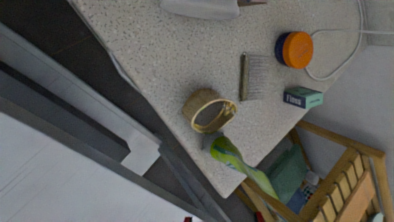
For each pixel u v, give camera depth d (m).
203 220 0.448
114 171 0.335
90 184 0.317
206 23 0.285
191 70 0.282
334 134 0.819
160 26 0.252
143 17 0.240
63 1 0.849
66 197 0.303
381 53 0.546
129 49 0.237
